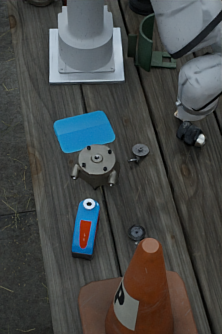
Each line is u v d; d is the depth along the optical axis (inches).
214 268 50.80
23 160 86.23
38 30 64.90
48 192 54.33
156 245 38.32
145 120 58.85
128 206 53.75
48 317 74.19
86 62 60.12
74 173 52.25
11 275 76.97
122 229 52.53
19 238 79.74
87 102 59.86
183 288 49.28
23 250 78.84
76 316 48.34
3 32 99.39
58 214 53.17
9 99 92.02
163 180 55.27
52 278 50.00
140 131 58.14
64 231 52.30
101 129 57.83
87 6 56.08
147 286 40.07
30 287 76.18
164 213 53.46
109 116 59.01
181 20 45.05
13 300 75.23
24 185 84.05
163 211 53.57
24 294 75.68
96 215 50.35
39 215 53.07
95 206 50.76
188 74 46.63
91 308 48.21
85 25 57.75
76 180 55.06
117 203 53.89
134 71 62.14
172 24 45.26
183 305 48.52
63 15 61.16
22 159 86.32
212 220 53.20
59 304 48.83
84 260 50.91
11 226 80.65
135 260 39.17
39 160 56.11
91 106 59.61
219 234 52.49
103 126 57.98
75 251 50.14
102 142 57.22
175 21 45.12
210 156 56.79
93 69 61.00
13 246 79.11
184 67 47.04
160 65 62.33
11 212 81.76
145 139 57.65
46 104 59.61
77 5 56.13
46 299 75.40
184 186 54.98
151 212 53.49
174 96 60.52
